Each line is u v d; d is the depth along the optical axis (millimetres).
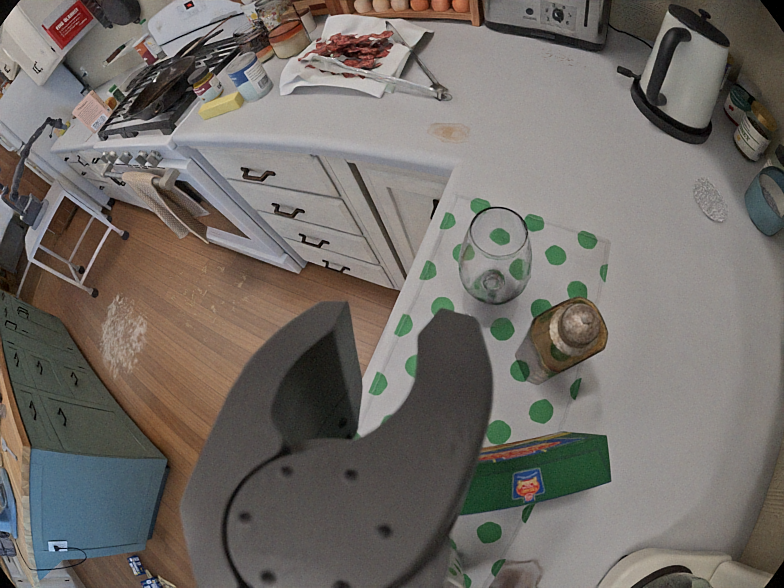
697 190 352
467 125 487
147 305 1761
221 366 1490
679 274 336
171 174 811
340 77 570
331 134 545
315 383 124
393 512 67
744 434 237
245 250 1445
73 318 1998
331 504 69
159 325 1680
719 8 254
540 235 399
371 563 57
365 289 1454
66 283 2215
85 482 833
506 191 431
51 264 2491
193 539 58
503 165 447
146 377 1585
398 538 62
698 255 334
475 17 573
